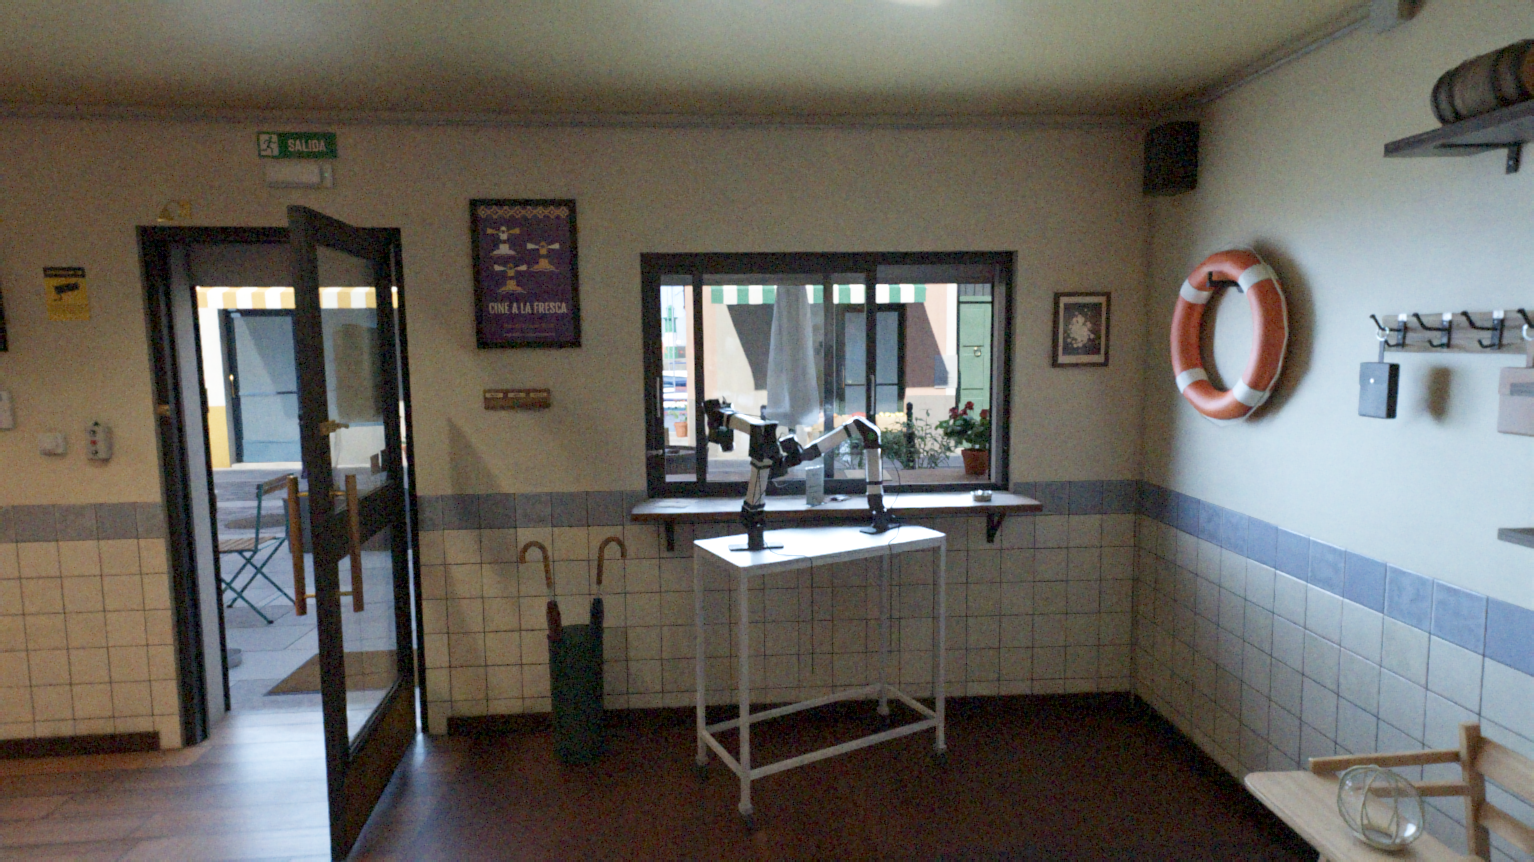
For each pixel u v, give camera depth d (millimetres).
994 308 3866
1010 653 3736
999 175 3511
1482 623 2067
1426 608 2224
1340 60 2496
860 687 3562
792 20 2418
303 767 3372
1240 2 2354
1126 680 3783
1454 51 2123
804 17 2397
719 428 3157
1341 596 2520
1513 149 1966
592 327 3474
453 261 3412
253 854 2815
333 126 3331
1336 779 1801
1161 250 3489
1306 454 2653
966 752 3411
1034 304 3577
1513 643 1991
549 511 3543
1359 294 2429
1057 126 3487
